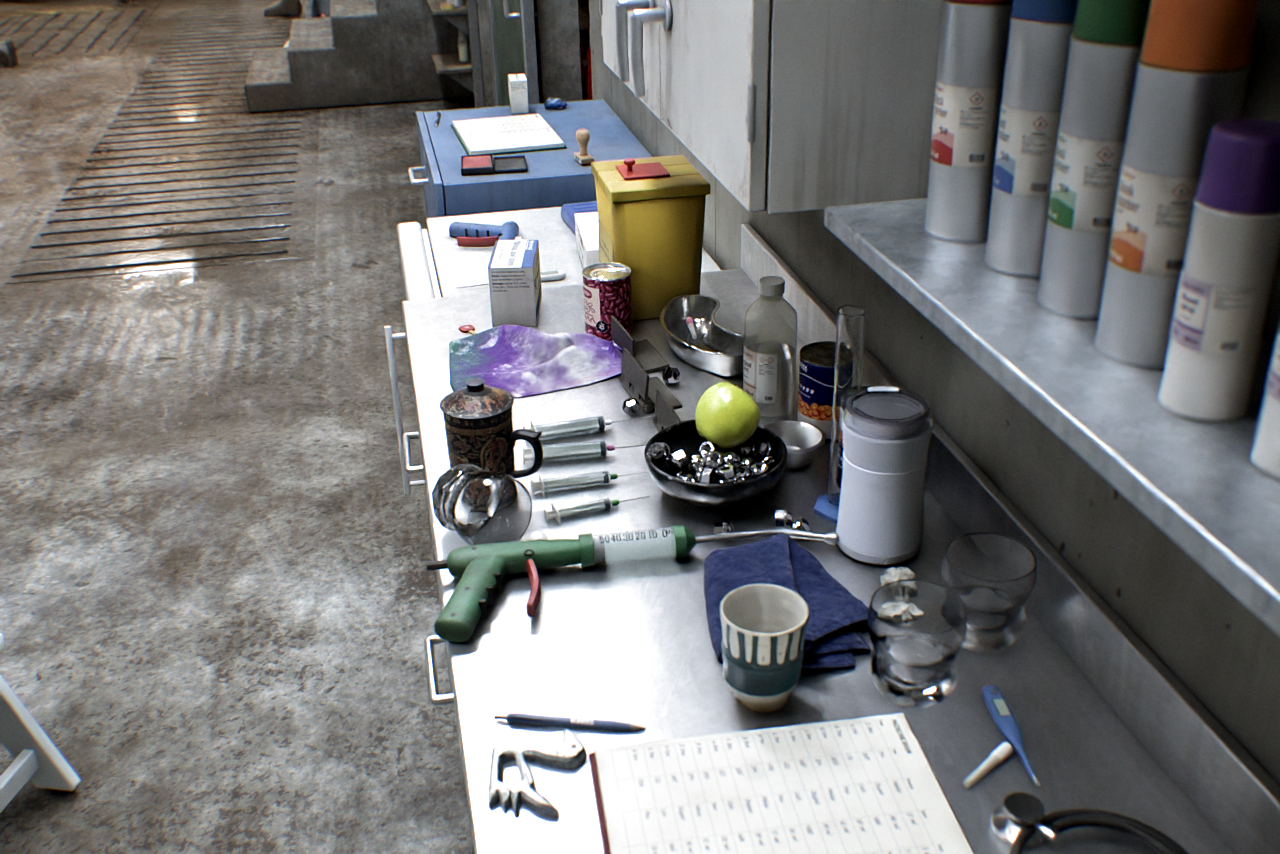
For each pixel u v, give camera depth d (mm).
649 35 1656
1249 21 778
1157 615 1102
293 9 10276
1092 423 804
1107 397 837
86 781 2405
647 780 1077
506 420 1474
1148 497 735
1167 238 833
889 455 1318
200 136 6833
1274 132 730
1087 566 1209
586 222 2408
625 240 1945
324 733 2512
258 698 2613
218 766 2434
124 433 3699
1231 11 769
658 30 1595
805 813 1039
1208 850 1011
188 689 2644
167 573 3036
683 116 1521
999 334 933
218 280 4827
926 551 1407
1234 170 735
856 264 1715
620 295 1913
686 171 1989
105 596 2955
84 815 2326
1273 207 739
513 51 4897
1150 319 860
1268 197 735
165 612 2892
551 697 1197
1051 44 952
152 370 4095
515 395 1780
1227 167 737
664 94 1604
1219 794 1016
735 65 1283
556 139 2992
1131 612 1142
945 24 1053
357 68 7265
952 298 999
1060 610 1238
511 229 2508
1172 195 820
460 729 1161
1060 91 966
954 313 971
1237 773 990
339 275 4847
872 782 1069
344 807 2330
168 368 4106
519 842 1035
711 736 1125
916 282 1031
